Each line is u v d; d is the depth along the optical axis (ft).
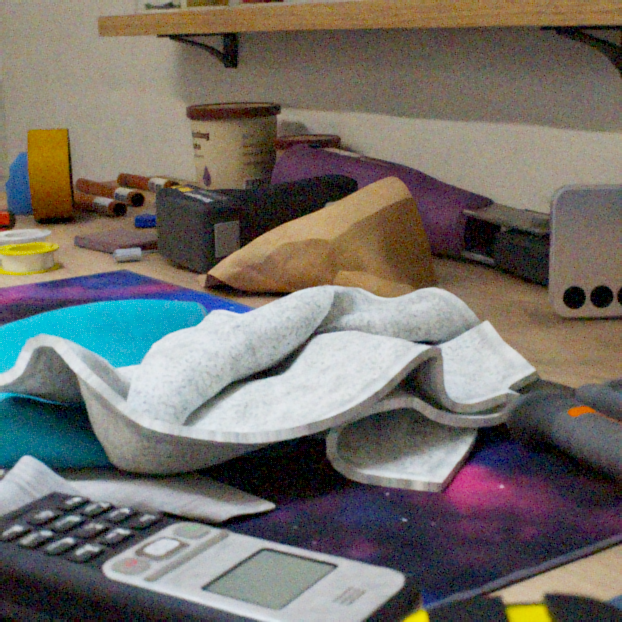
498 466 1.548
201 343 1.703
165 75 4.664
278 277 2.532
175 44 4.559
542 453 1.589
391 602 1.023
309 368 1.701
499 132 3.165
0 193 4.412
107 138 5.197
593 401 1.614
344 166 3.141
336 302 1.921
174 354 1.666
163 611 1.040
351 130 3.710
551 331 2.228
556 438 1.511
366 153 3.665
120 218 3.723
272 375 1.822
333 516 1.405
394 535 1.348
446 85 3.310
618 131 2.826
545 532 1.342
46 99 5.705
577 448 1.450
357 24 3.057
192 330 1.782
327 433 1.554
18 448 1.493
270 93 4.059
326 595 1.031
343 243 2.481
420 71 3.393
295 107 3.947
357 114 3.672
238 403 1.632
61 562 1.114
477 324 1.940
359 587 1.044
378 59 3.543
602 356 2.052
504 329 2.252
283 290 2.566
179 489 1.424
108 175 5.247
